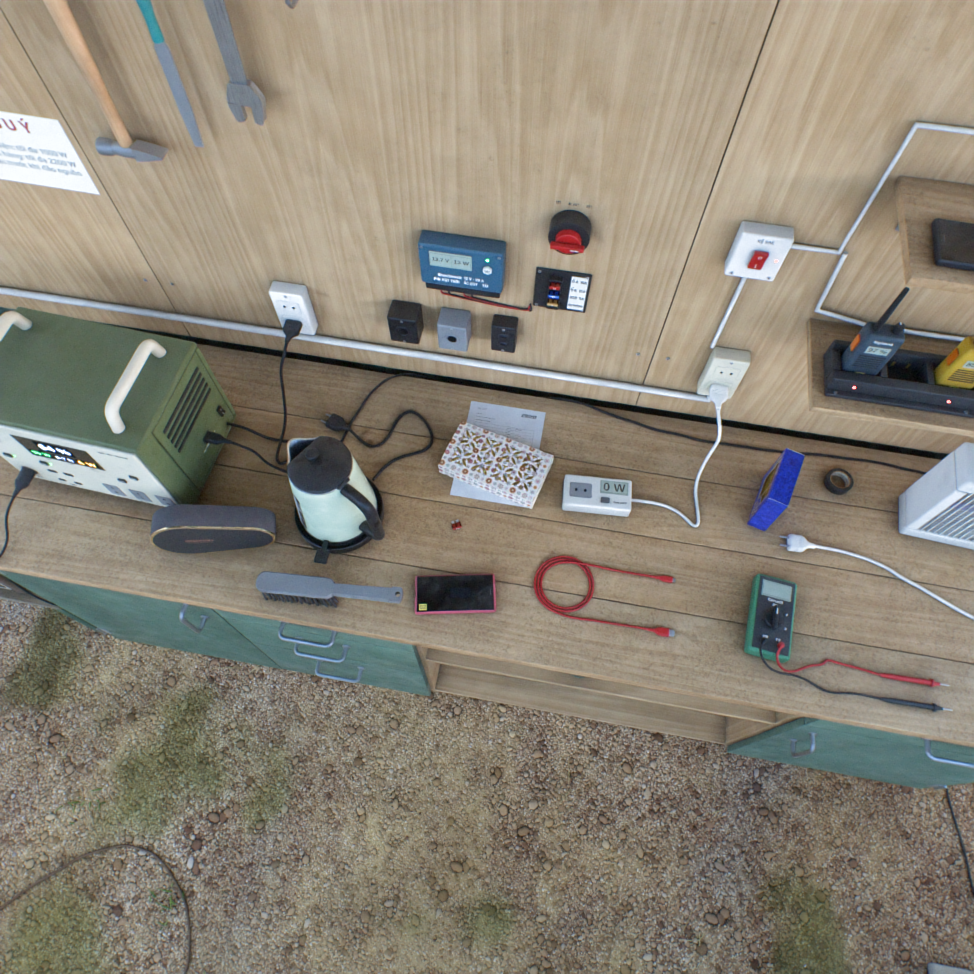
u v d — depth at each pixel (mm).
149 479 1381
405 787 2065
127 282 1576
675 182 1102
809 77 926
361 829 2014
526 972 1867
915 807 2058
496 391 1688
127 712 2149
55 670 2203
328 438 1359
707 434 1641
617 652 1411
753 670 1398
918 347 1277
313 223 1316
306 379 1696
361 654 1722
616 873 1973
